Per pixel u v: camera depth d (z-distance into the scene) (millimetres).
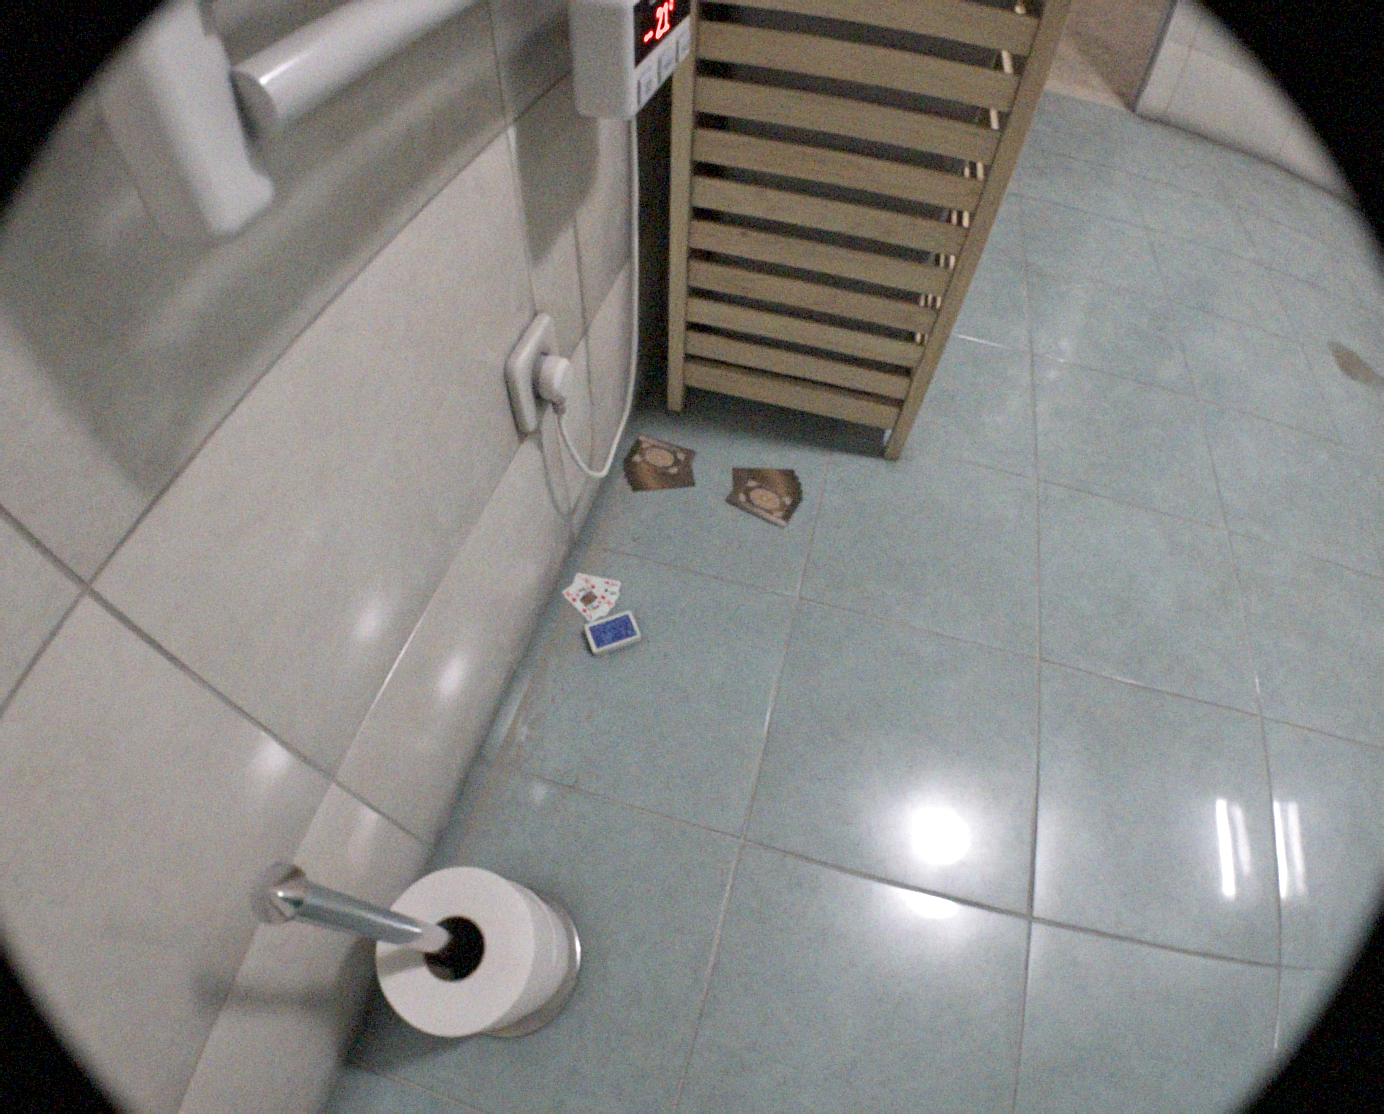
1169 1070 553
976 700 764
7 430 191
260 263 282
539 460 675
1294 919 624
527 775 706
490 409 545
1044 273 1248
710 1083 558
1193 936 621
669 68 482
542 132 499
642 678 768
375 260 360
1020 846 675
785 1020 587
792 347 893
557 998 584
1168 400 1062
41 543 215
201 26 147
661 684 765
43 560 217
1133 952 616
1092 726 748
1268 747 733
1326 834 673
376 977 582
